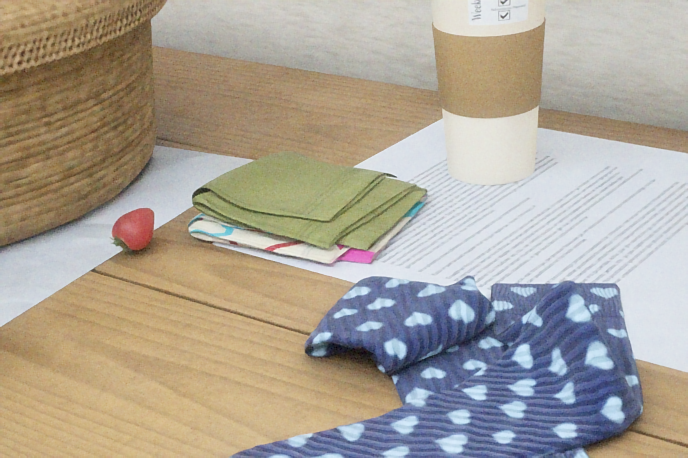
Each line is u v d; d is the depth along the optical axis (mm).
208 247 835
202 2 1226
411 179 915
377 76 1138
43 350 727
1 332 749
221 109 1075
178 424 650
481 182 896
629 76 1000
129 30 851
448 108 887
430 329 676
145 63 918
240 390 676
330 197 850
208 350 716
